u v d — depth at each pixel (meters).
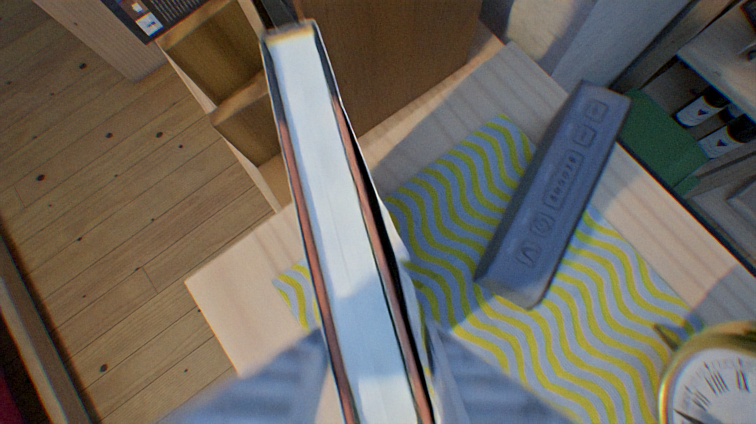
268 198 0.601
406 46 0.473
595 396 0.307
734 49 0.964
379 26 0.410
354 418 0.116
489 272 0.267
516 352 0.317
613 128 0.280
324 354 0.121
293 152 0.140
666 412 0.274
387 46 0.449
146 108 1.581
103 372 1.352
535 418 0.093
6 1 1.768
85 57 1.662
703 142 1.207
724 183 1.122
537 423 0.084
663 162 1.024
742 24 0.977
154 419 1.303
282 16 0.548
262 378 0.107
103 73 1.636
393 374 0.120
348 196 0.135
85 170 1.538
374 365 0.121
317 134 0.141
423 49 0.503
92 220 1.487
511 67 0.379
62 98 1.624
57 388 1.247
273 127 0.529
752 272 0.376
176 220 1.459
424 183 0.358
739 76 0.947
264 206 1.444
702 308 0.316
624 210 0.339
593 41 0.636
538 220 0.268
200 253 1.422
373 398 0.119
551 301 0.324
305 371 0.105
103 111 1.594
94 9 1.296
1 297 1.313
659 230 0.333
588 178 0.273
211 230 1.439
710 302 0.317
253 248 0.358
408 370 0.118
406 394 0.119
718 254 0.325
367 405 0.119
